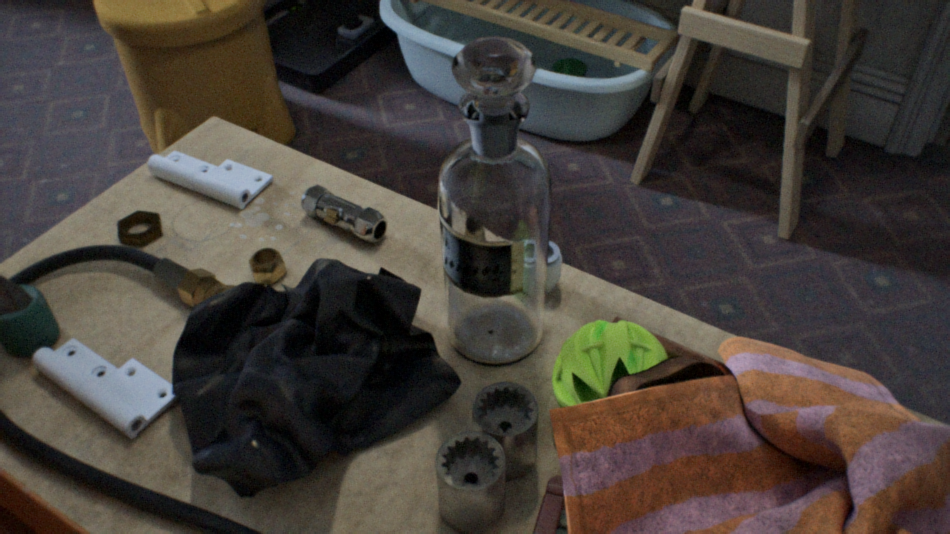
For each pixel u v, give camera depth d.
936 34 1.867
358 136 2.172
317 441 0.511
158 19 1.802
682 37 1.720
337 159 2.109
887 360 1.648
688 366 0.516
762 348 0.585
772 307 1.747
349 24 2.372
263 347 0.568
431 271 0.681
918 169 2.041
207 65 1.884
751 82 2.183
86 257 0.684
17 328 0.606
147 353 0.628
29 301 0.611
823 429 0.474
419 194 2.012
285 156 0.787
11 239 1.930
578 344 0.543
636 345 0.536
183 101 1.930
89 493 0.549
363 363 0.569
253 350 0.564
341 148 2.139
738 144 2.121
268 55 2.023
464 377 0.608
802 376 0.562
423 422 0.582
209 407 0.565
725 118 2.196
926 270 1.811
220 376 0.579
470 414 0.586
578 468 0.471
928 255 1.842
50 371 0.600
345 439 0.563
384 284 0.577
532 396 0.536
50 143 2.175
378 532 0.527
